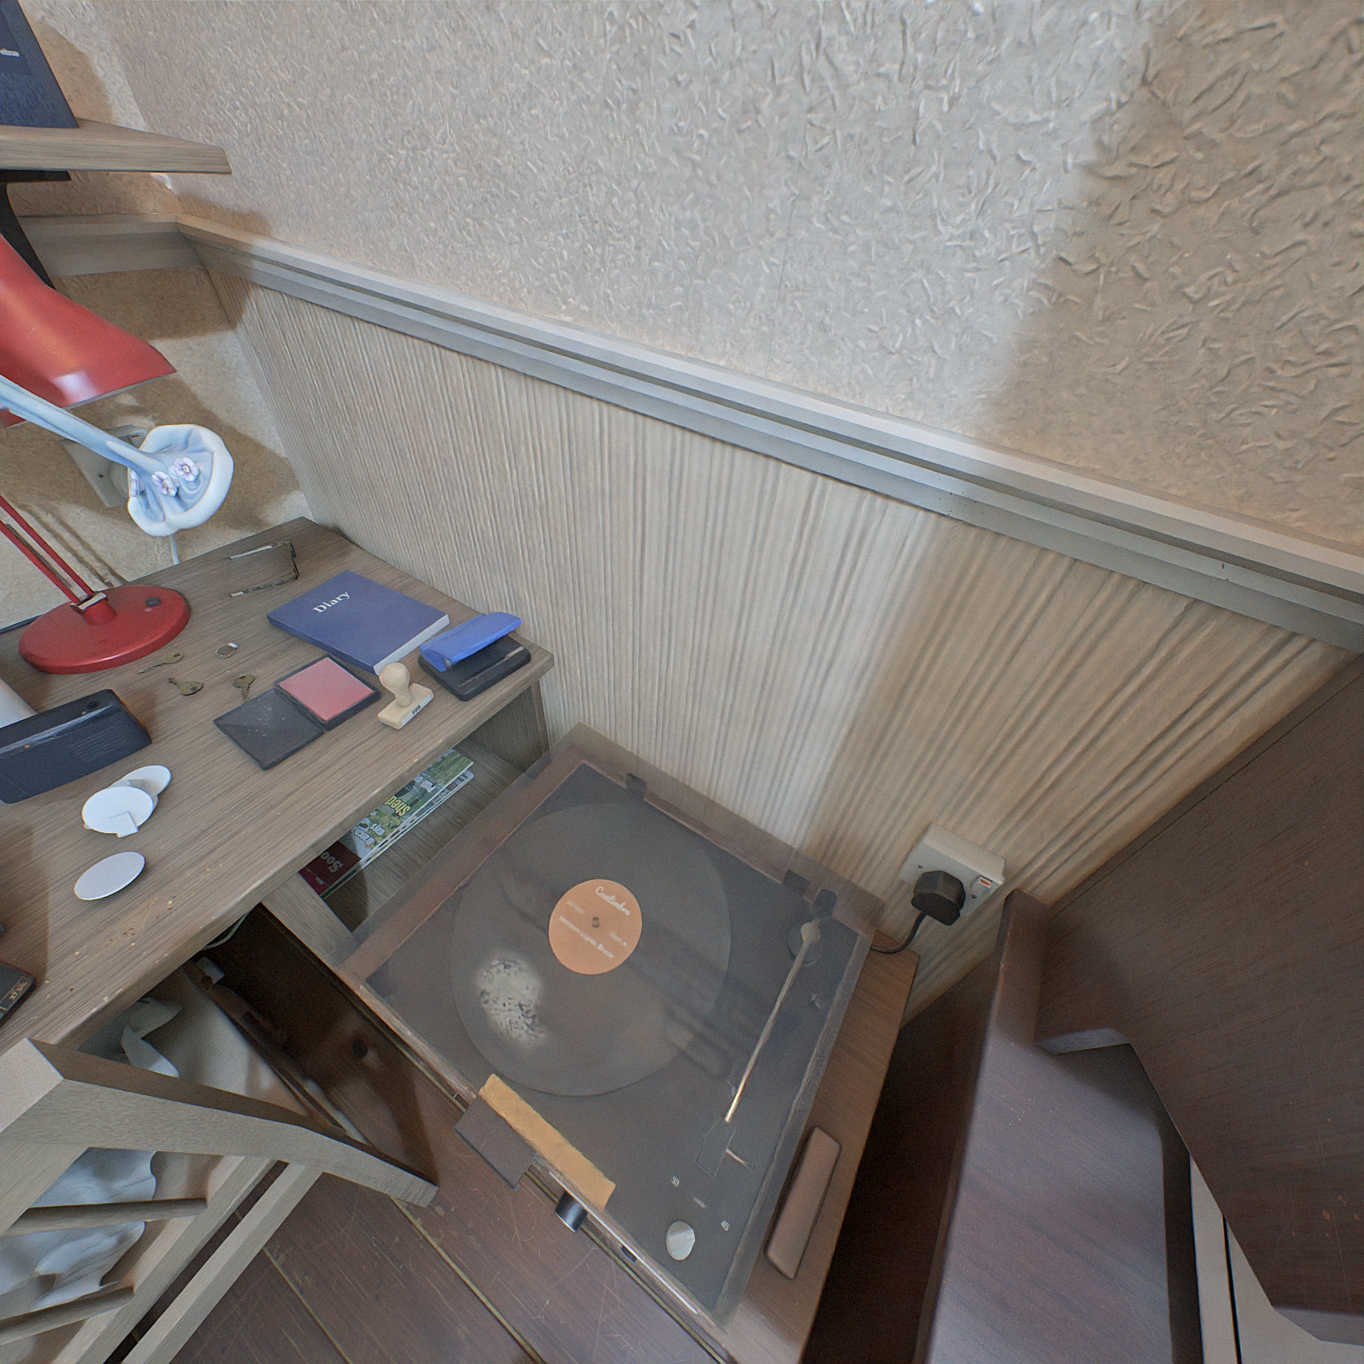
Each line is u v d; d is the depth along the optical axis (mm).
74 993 454
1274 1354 349
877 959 715
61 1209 350
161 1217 445
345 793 605
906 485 421
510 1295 850
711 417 473
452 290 558
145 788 582
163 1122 376
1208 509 335
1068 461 367
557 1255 885
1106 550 375
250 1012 936
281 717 666
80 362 449
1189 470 337
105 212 675
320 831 572
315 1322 815
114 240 681
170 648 734
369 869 880
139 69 627
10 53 473
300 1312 820
